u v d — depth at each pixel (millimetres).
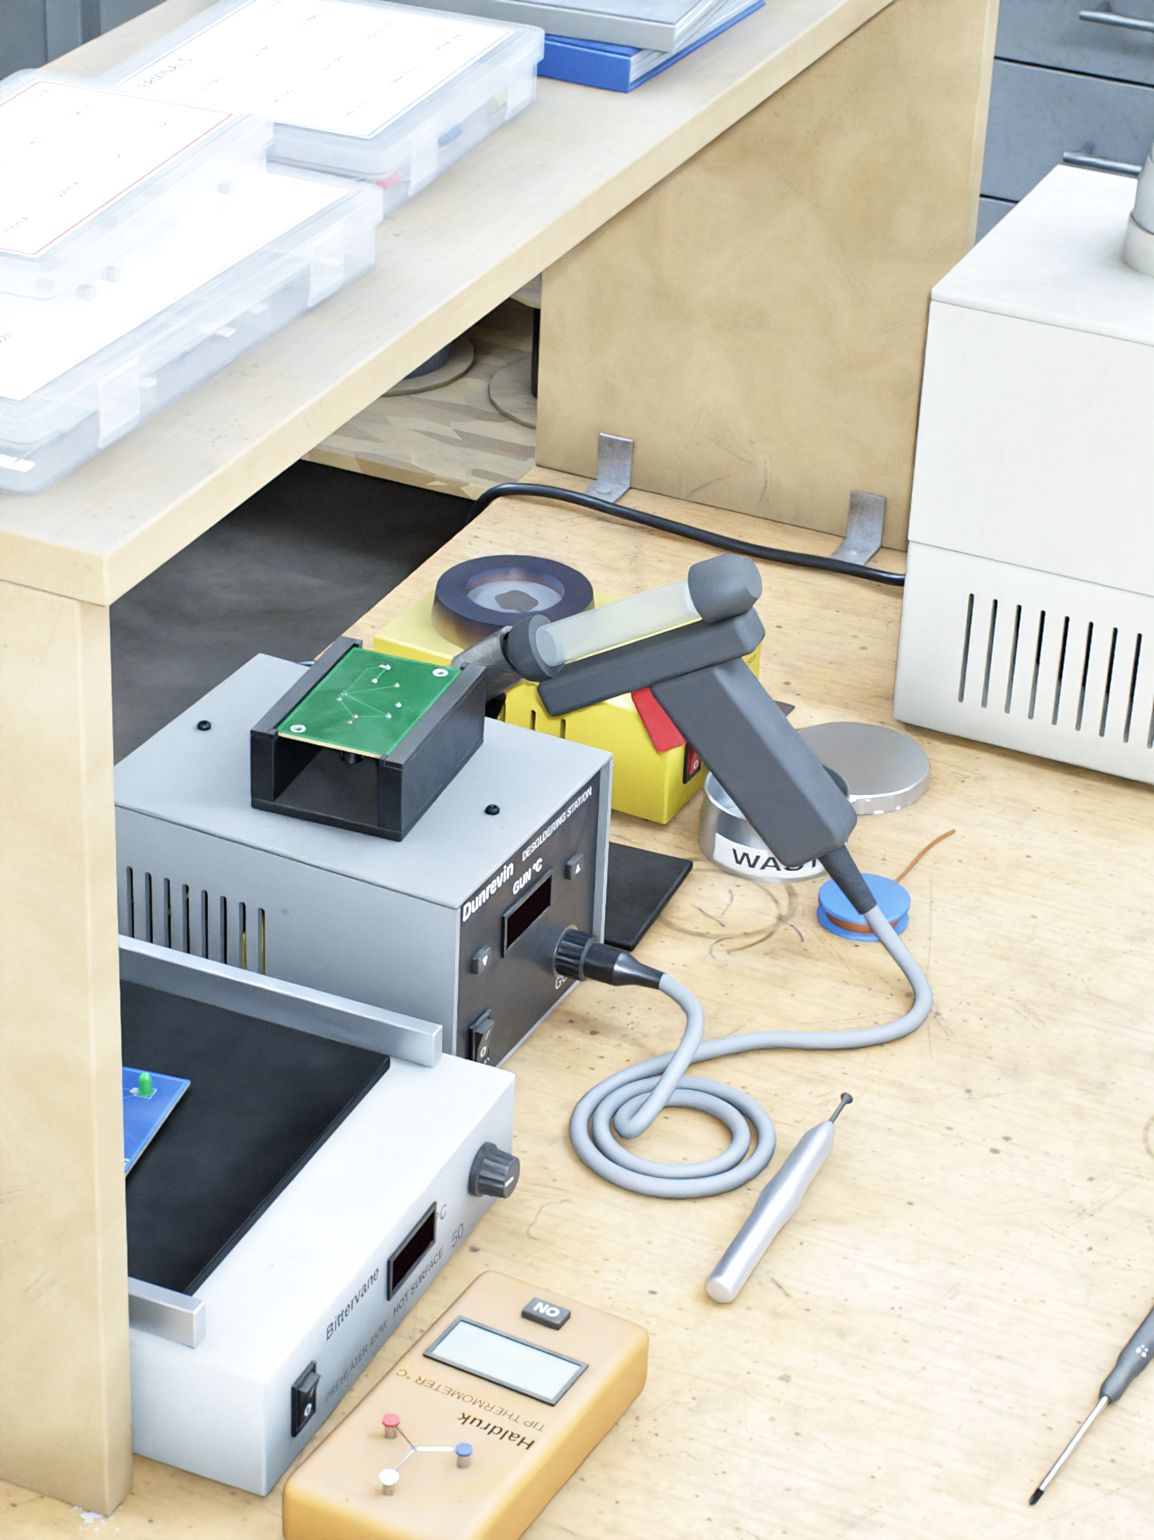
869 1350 1352
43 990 1152
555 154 1374
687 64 1473
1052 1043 1538
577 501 1969
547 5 1451
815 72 1844
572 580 1729
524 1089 1491
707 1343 1352
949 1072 1515
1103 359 1636
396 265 1269
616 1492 1277
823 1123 1457
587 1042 1524
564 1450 1259
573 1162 1448
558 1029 1531
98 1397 1227
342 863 1422
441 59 1379
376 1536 1212
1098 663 1707
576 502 1970
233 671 3598
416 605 1734
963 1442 1308
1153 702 1707
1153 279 1678
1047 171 3095
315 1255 1295
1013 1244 1413
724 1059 1517
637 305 1949
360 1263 1292
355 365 1191
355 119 1316
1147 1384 1342
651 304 1945
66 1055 1161
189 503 1102
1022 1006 1562
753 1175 1439
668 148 1403
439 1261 1369
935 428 1688
